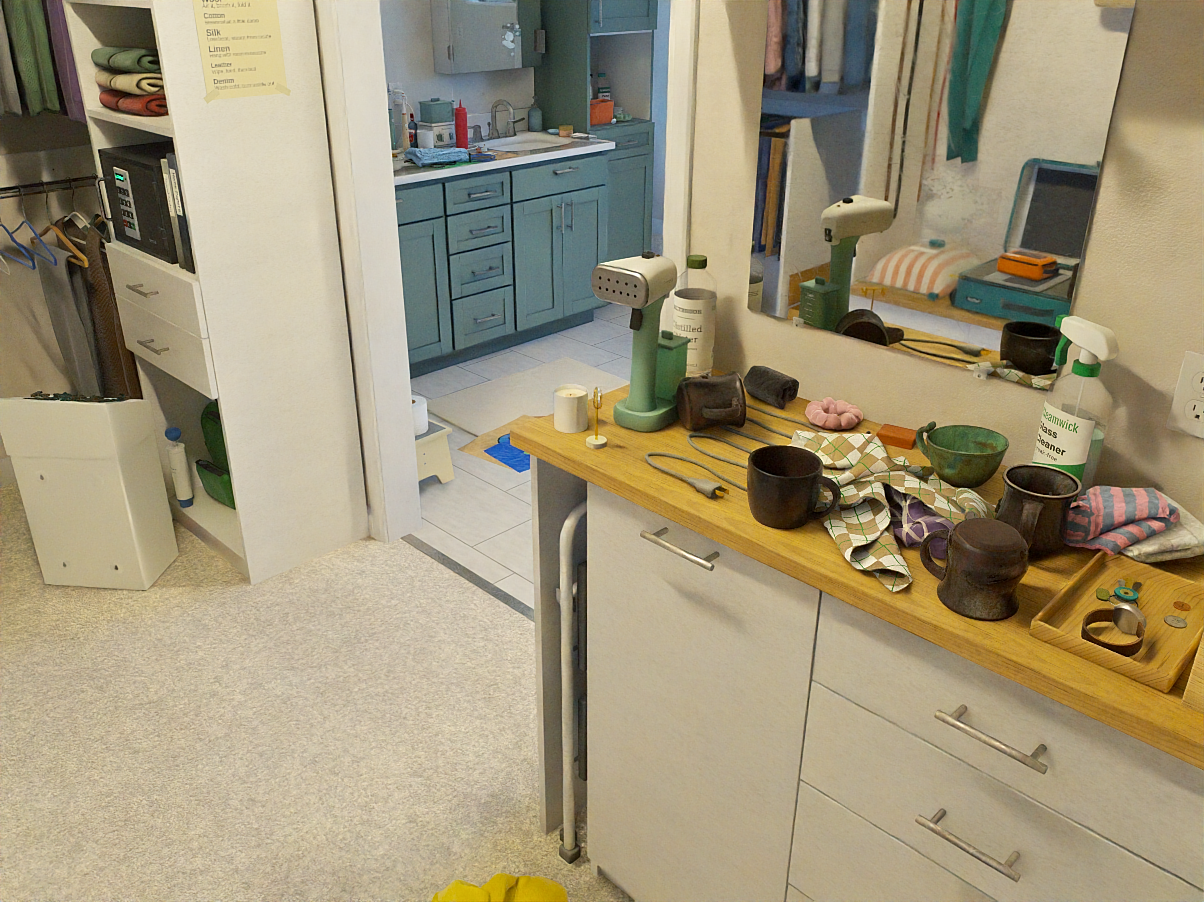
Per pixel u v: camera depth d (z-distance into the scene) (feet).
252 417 9.024
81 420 8.721
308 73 8.411
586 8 14.732
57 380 11.468
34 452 8.912
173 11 7.521
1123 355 4.626
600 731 5.880
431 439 11.013
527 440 5.430
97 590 9.483
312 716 7.912
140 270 8.974
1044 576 4.215
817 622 4.437
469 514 10.796
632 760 5.739
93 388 10.415
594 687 5.788
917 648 4.082
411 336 13.617
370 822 6.942
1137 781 3.574
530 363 14.833
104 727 7.794
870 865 4.643
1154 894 3.661
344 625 8.994
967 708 3.997
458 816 6.993
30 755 7.519
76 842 6.780
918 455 5.243
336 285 9.219
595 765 6.027
